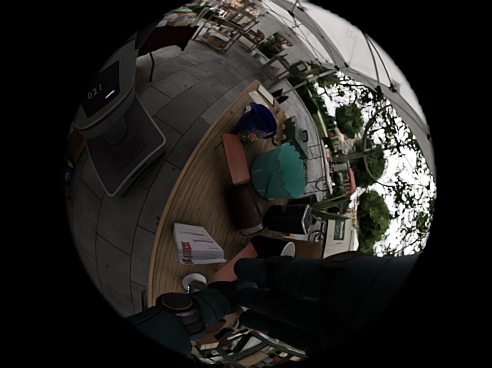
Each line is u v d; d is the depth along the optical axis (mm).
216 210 269
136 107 369
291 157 410
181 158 858
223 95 1278
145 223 563
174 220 195
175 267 165
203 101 1054
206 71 1097
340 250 1691
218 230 262
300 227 283
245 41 2011
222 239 264
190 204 227
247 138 315
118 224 381
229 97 1352
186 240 138
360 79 515
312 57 1986
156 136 502
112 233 312
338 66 834
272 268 66
